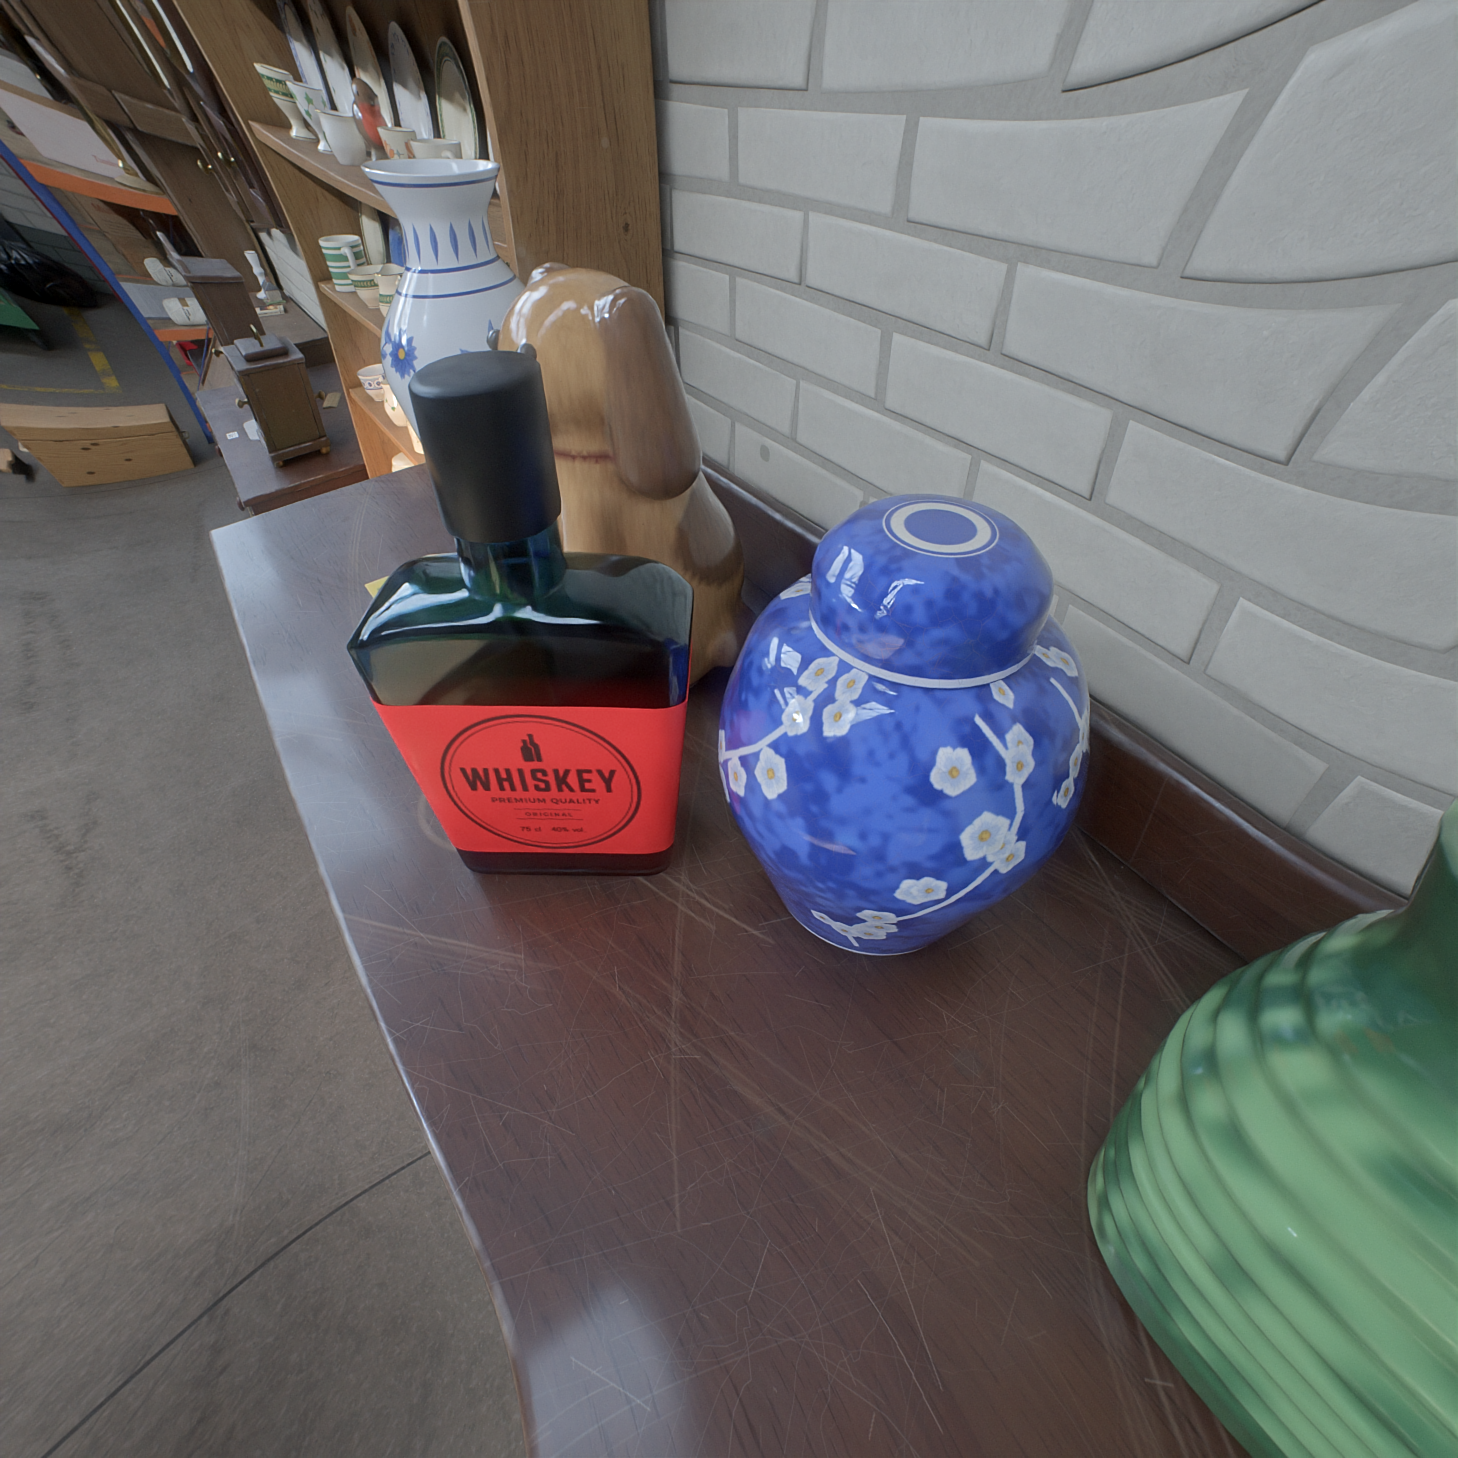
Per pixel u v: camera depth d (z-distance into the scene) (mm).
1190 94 406
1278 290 397
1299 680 456
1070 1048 307
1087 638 585
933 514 250
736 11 614
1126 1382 235
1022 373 538
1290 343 397
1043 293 493
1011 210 487
